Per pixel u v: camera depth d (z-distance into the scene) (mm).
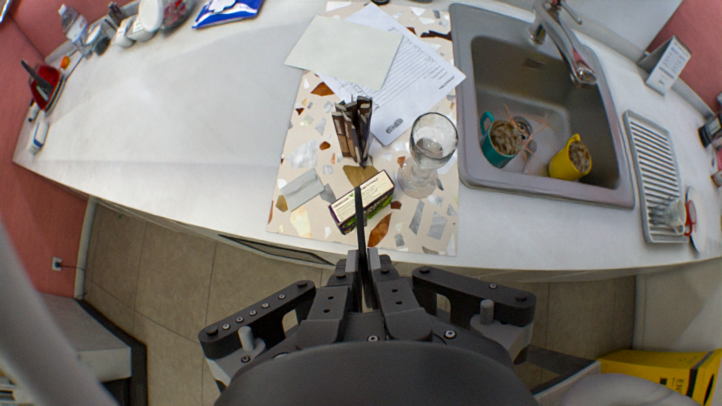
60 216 947
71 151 459
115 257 1210
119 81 522
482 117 575
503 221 404
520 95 656
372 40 512
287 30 530
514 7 568
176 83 499
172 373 1029
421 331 65
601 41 548
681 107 517
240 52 515
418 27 528
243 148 443
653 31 410
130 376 864
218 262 1233
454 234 398
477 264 385
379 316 90
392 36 515
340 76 484
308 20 539
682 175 431
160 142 452
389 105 464
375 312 95
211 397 1010
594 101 523
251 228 402
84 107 507
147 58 538
